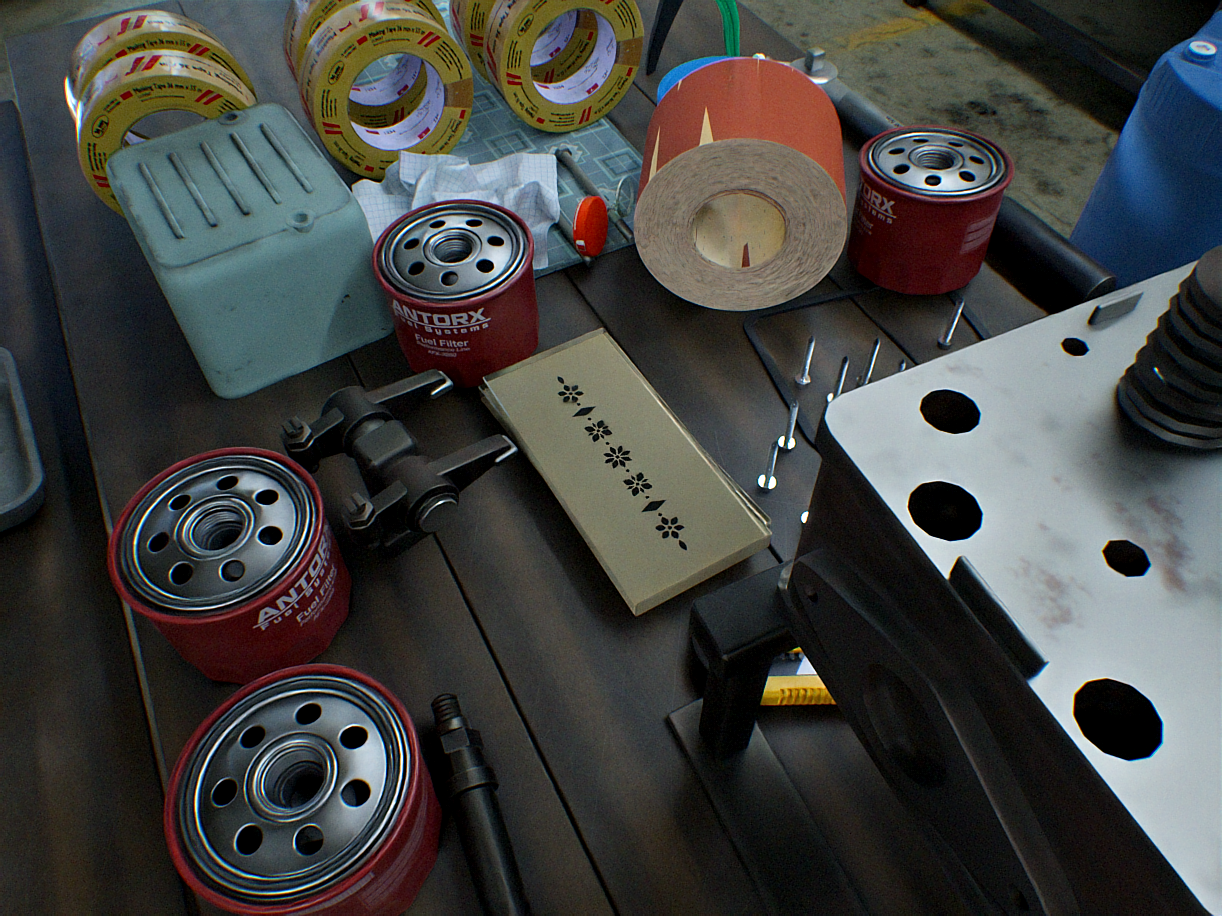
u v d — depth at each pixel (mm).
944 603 235
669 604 512
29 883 482
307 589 448
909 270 631
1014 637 217
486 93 833
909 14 2648
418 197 679
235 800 363
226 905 340
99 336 647
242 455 474
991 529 242
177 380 620
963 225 603
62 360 717
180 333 648
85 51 657
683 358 628
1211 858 191
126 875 484
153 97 626
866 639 269
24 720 537
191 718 474
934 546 239
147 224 558
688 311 656
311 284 583
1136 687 214
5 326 741
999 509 246
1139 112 1309
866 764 455
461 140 788
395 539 522
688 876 424
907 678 253
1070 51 2269
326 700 392
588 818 441
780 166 559
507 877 405
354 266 591
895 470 254
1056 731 210
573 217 721
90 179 651
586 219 649
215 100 643
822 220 587
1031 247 654
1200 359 236
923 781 270
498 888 402
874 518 254
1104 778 202
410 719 385
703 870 426
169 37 662
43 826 500
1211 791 200
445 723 446
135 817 502
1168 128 1246
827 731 466
